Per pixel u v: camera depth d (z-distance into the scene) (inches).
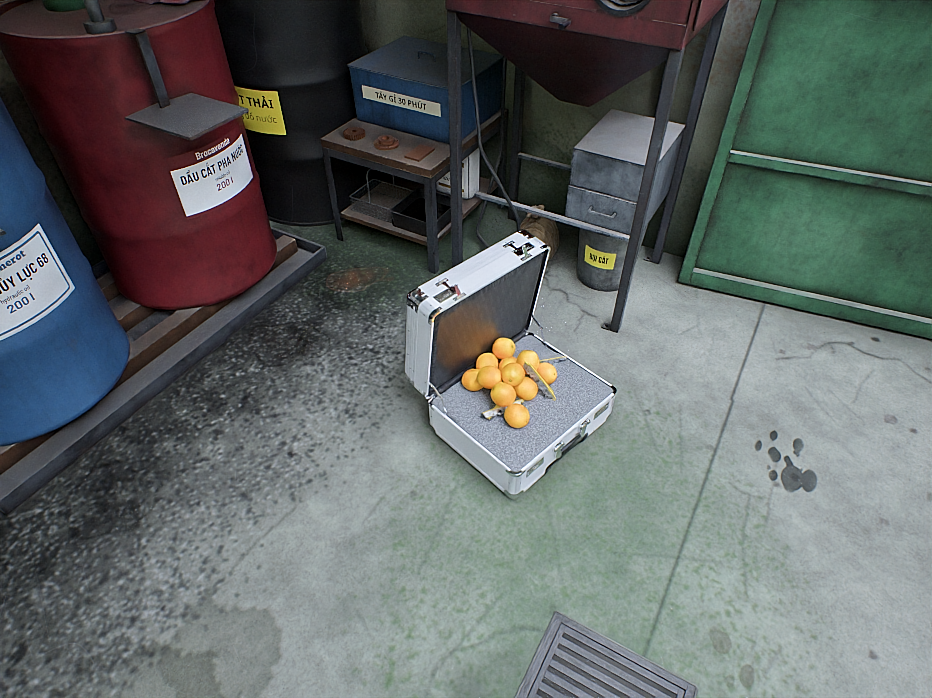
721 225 83.89
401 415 73.14
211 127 61.33
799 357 80.31
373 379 77.32
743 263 86.30
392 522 62.98
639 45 59.95
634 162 73.24
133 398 72.15
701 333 83.59
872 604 57.03
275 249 91.00
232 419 72.64
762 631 55.25
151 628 55.31
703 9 58.84
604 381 70.43
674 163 83.15
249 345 81.69
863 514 63.77
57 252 62.48
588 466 67.97
